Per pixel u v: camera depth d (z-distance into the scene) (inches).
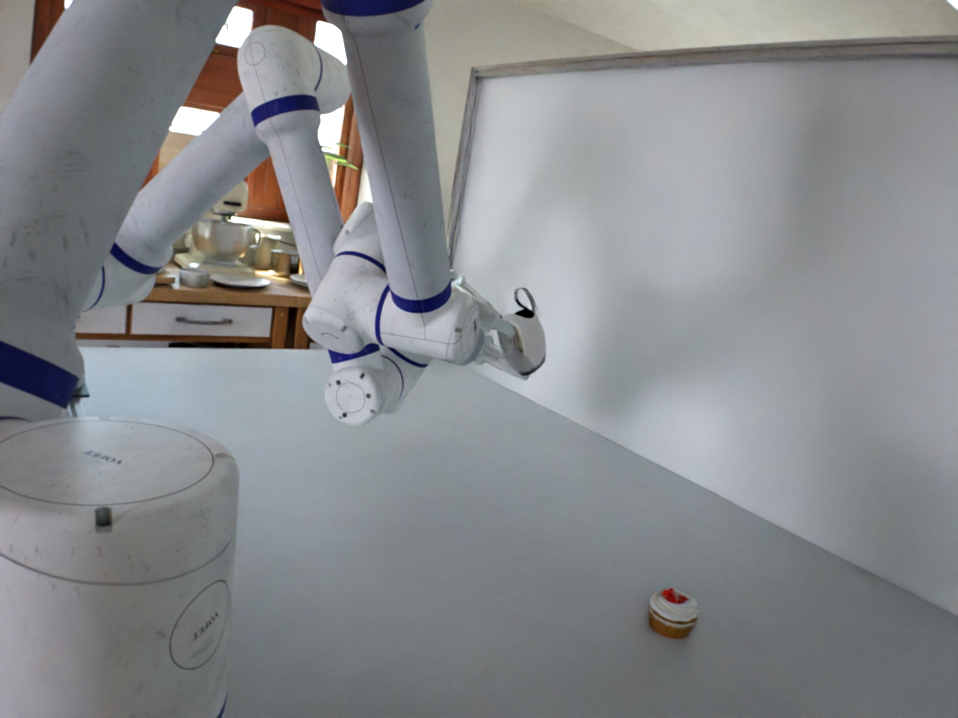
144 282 55.95
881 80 45.67
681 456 60.10
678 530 48.81
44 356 18.40
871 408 46.76
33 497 13.16
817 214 49.87
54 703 13.53
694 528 49.58
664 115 61.26
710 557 45.33
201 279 83.60
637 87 63.75
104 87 19.75
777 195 52.49
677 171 60.23
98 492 13.89
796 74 50.87
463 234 86.80
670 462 61.07
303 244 44.50
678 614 34.87
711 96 57.18
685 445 59.76
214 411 56.46
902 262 44.95
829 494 49.21
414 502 46.36
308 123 43.54
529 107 76.38
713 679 32.30
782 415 52.33
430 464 53.40
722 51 54.97
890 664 35.44
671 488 56.81
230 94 107.63
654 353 62.53
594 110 68.31
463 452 57.14
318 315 39.02
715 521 51.44
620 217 65.72
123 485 14.40
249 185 113.51
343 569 36.75
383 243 34.73
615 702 29.69
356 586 35.39
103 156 19.85
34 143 18.73
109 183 20.18
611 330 66.77
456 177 86.20
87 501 13.45
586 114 69.22
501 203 80.55
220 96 106.87
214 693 16.47
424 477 50.75
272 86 42.32
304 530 40.10
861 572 46.35
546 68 72.26
